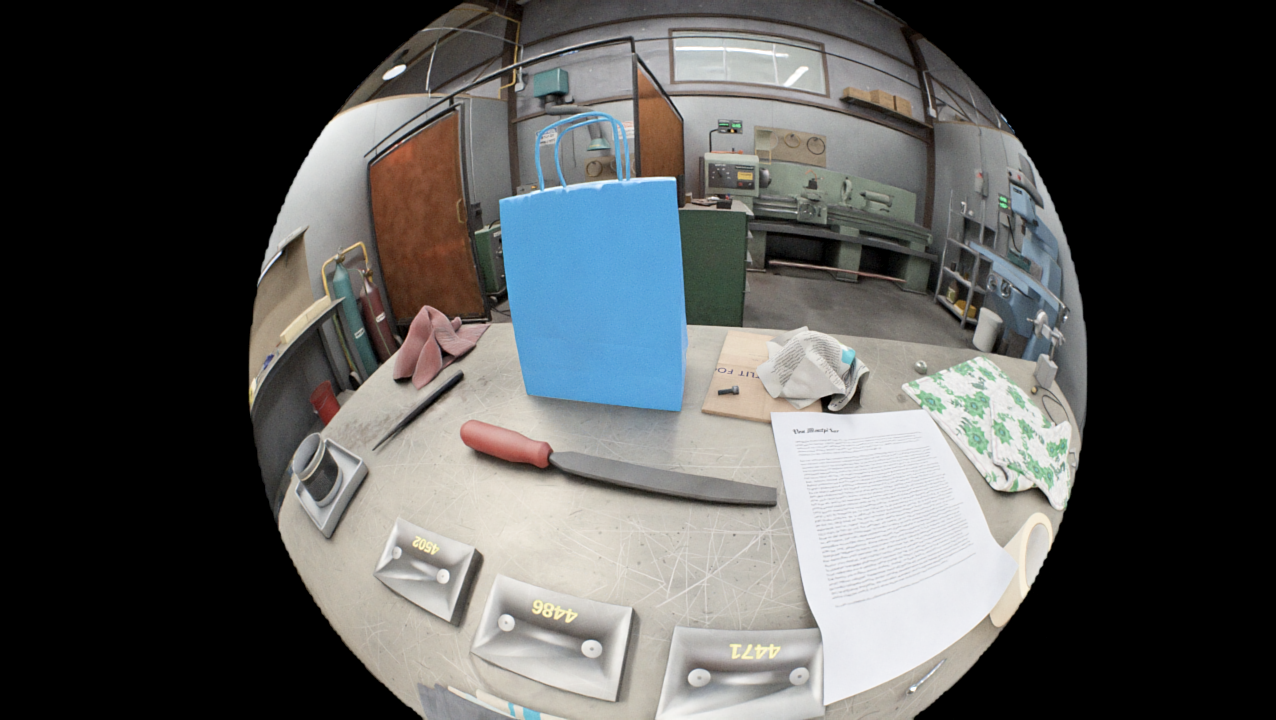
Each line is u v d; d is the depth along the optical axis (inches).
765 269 146.60
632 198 9.72
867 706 3.41
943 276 124.83
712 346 17.87
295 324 33.23
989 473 8.53
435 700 3.01
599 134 127.74
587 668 5.24
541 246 11.21
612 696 4.63
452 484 10.21
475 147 111.47
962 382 13.99
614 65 115.62
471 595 6.79
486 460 11.35
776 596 7.14
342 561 5.83
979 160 67.35
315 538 5.81
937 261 128.63
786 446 11.70
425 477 10.30
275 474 26.83
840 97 107.23
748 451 11.70
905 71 81.21
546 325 12.81
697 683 4.97
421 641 4.86
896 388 14.21
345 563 5.84
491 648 5.22
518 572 7.74
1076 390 28.33
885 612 5.87
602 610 6.65
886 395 13.82
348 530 7.16
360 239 64.70
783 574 7.67
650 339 12.16
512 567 7.85
